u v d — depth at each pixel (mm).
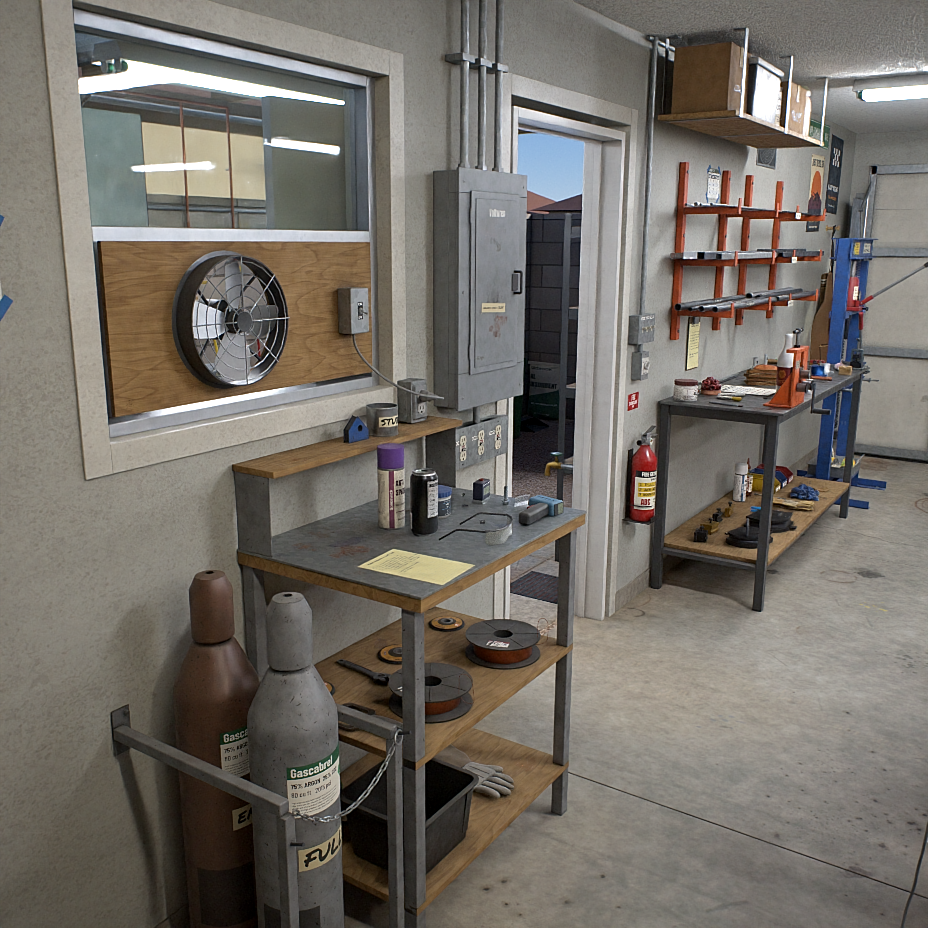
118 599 1873
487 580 3111
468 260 2596
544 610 4098
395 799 1932
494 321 2738
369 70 2277
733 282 4842
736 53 3506
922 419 6822
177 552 1984
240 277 2060
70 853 1859
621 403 3827
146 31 1798
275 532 2228
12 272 1598
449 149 2606
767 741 3029
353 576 1953
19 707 1721
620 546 4042
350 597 2504
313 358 2301
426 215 2558
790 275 5745
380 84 2360
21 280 1613
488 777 2509
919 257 6628
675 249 4098
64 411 1716
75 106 1646
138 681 1944
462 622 2650
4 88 1544
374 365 2521
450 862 2187
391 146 2384
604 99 3350
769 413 3868
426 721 2109
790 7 3138
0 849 1727
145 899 2040
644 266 3786
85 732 1850
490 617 3162
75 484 1756
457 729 2083
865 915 2247
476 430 2828
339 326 2359
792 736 3061
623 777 2822
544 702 3278
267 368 2105
